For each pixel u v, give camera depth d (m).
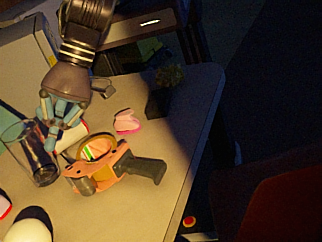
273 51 2.766
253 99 2.319
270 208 0.707
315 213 0.717
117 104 1.152
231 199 1.075
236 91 2.460
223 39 3.241
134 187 0.802
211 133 1.505
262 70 2.582
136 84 1.228
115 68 1.437
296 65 2.495
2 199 0.864
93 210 0.781
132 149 0.924
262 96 2.315
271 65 2.601
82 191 0.813
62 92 0.604
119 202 0.777
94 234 0.722
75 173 0.805
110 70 1.403
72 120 0.642
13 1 3.226
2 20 2.447
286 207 0.699
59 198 0.851
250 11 3.608
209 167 1.536
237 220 1.012
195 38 1.290
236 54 2.917
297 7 3.332
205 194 1.416
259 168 1.140
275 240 0.795
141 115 1.049
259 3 3.720
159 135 0.938
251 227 0.769
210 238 1.251
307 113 2.036
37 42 1.854
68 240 0.730
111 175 0.840
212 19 3.748
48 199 0.861
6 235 0.671
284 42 2.833
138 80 1.249
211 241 1.259
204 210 1.350
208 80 1.096
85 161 0.828
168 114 1.008
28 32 1.864
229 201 1.071
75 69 0.617
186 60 1.341
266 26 3.189
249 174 1.132
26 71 1.885
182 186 0.759
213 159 1.565
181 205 0.745
